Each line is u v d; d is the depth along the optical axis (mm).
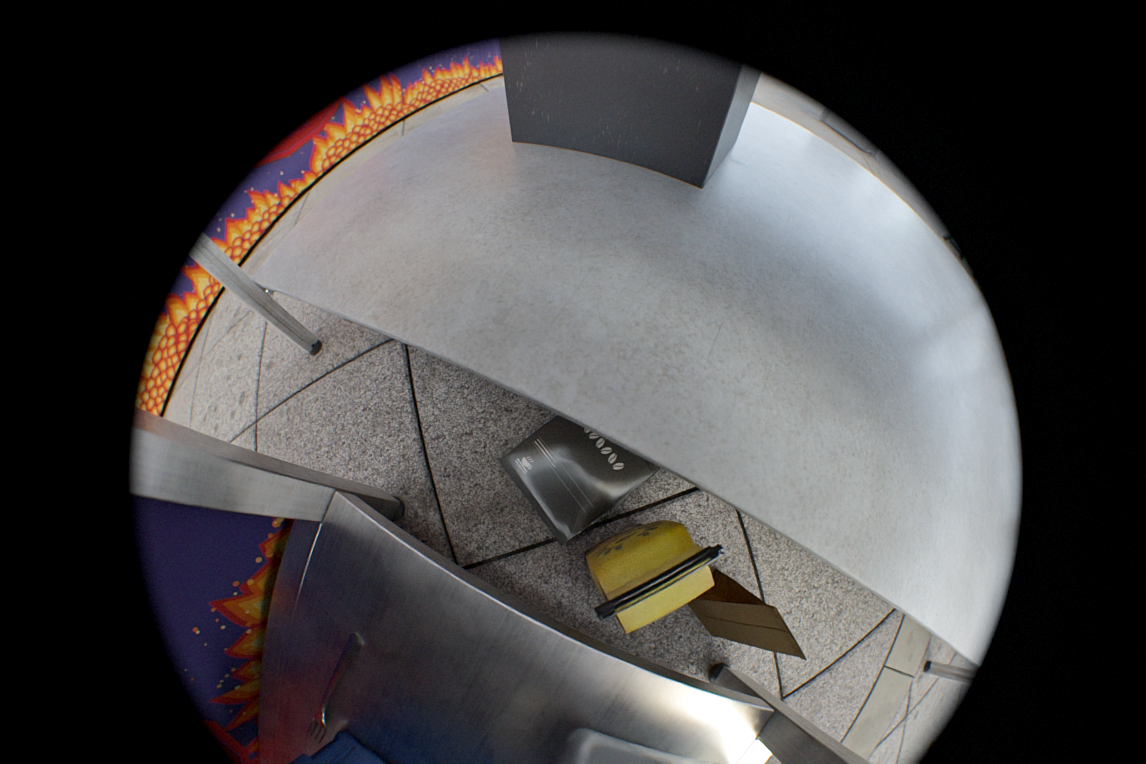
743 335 257
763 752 240
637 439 241
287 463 236
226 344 519
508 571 448
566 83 190
